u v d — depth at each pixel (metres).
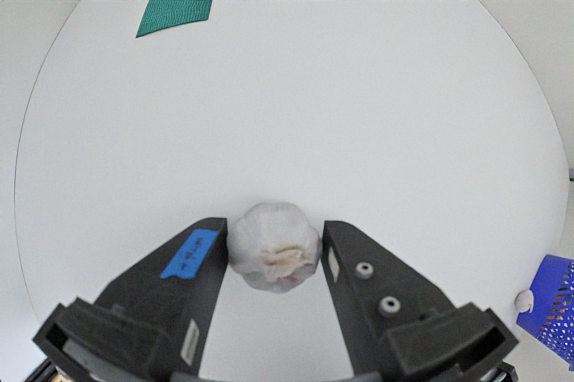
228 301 0.123
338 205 0.129
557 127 0.202
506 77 0.152
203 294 0.060
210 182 0.118
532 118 0.167
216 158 0.118
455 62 0.137
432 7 0.132
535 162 0.171
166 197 0.115
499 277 0.167
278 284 0.086
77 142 0.100
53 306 0.094
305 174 0.125
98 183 0.106
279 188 0.123
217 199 0.119
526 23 0.102
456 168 0.141
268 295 0.127
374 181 0.131
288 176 0.124
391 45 0.127
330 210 0.128
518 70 0.159
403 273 0.065
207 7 0.105
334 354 0.137
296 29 0.118
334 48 0.122
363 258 0.075
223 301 0.123
